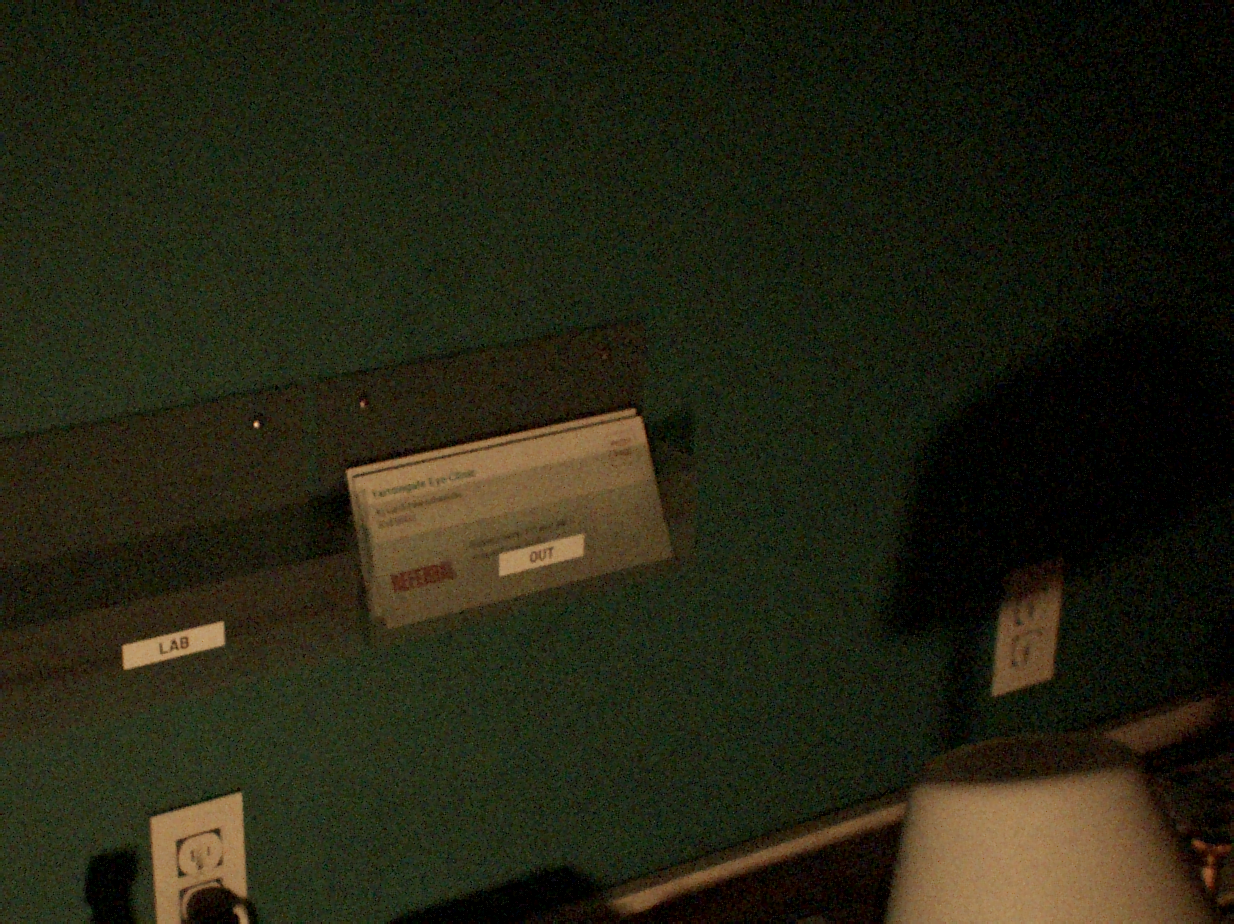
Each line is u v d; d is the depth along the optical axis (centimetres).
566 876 170.2
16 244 130.2
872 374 169.6
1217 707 202.9
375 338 145.3
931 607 181.7
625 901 171.3
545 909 170.2
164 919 151.2
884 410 171.5
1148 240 180.8
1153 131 176.9
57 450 136.0
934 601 181.6
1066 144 172.3
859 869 184.4
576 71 146.6
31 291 131.7
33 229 130.4
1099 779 125.4
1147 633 197.6
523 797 165.3
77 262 132.6
